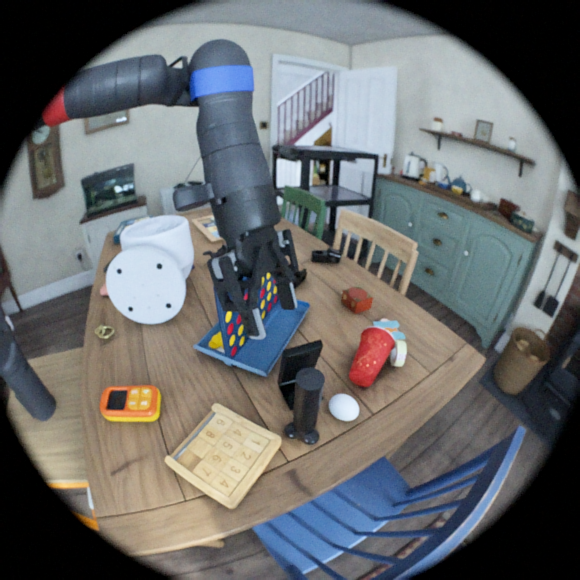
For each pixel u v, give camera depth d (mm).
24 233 1539
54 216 1681
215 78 211
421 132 1962
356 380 507
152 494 303
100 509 249
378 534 352
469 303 1659
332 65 2175
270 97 2161
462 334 1728
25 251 1614
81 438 419
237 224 274
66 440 401
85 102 167
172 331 632
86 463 313
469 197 1687
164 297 618
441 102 1633
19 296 1721
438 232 1761
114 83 169
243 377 529
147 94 204
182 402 466
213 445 381
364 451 394
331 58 2132
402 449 1061
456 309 1771
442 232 1721
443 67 1414
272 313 687
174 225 682
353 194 2185
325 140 4905
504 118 1207
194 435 401
